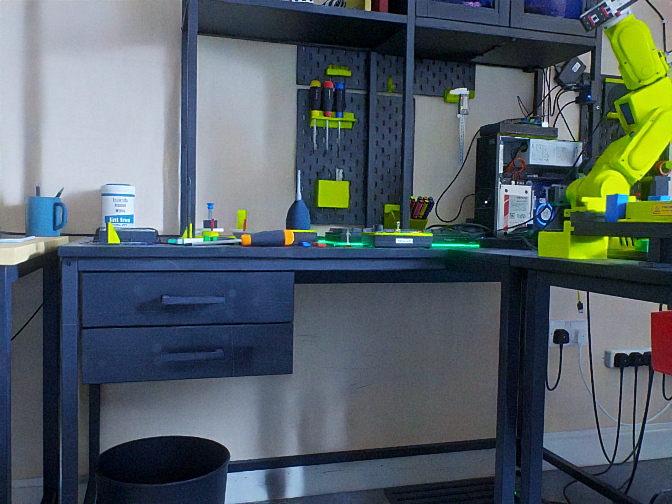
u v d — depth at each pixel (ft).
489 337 6.527
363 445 6.192
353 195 5.988
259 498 5.872
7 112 5.159
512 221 5.552
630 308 7.011
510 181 5.605
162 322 3.694
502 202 5.506
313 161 5.861
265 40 5.607
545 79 6.539
